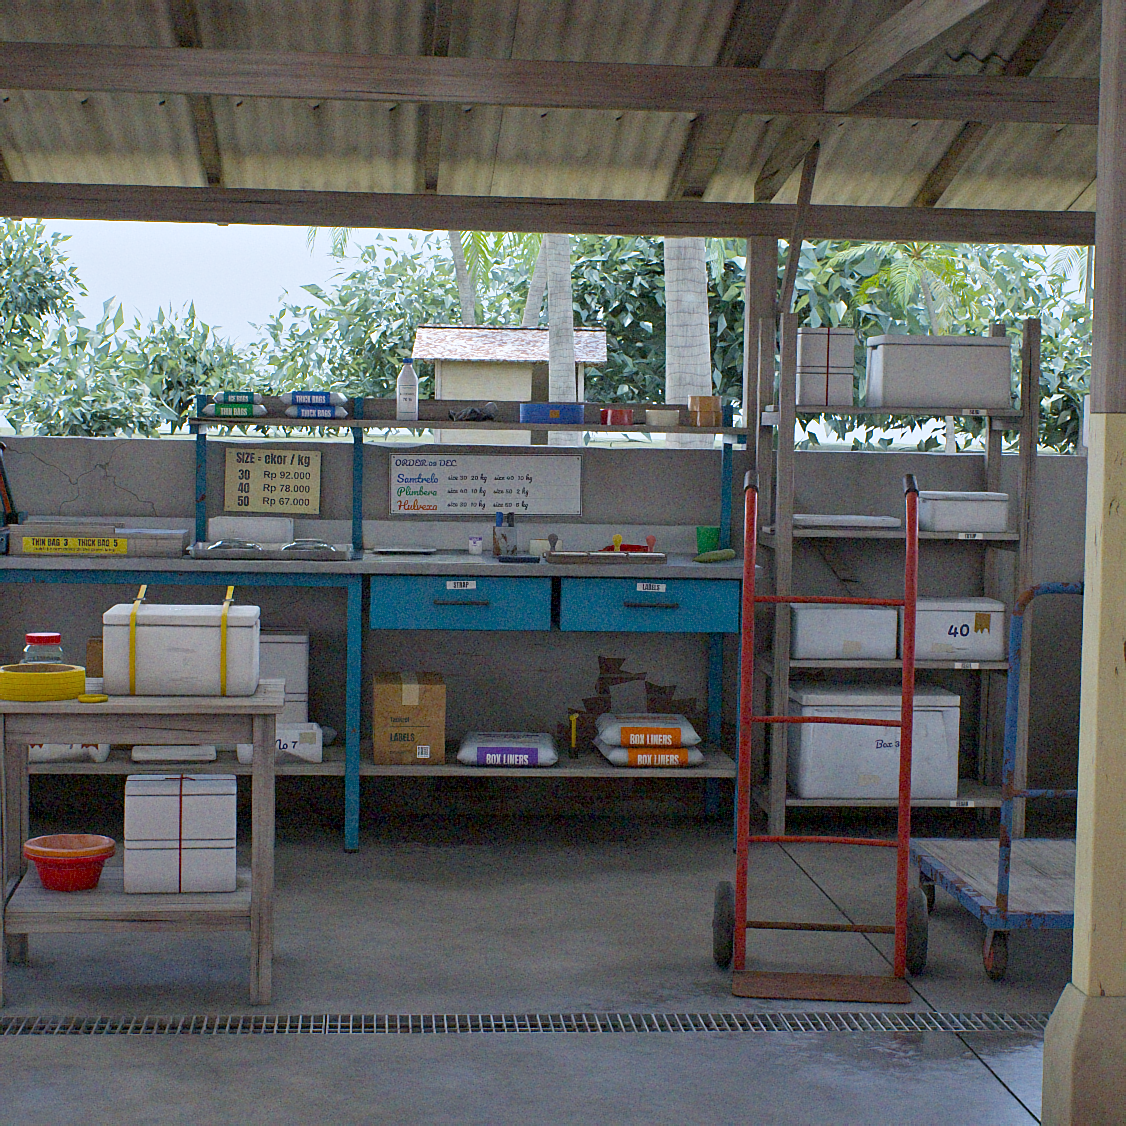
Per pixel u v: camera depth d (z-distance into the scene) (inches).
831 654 268.16
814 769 268.06
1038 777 288.23
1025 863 220.32
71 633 276.37
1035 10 235.70
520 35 241.85
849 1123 160.34
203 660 191.65
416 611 254.28
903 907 200.74
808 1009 191.30
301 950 208.83
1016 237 284.86
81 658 276.65
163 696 191.16
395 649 279.92
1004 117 243.32
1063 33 242.66
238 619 191.67
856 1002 193.92
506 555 258.90
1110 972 145.44
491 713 281.51
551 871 247.46
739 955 202.35
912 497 200.55
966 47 245.92
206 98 253.95
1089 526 145.99
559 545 270.71
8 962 202.17
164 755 255.24
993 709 287.10
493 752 257.45
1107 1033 144.72
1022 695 269.00
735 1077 171.05
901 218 283.46
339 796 280.50
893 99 242.10
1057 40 244.51
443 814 281.58
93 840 197.93
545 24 239.65
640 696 283.14
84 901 189.40
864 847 265.04
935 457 284.42
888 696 268.45
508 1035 181.46
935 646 269.73
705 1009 190.65
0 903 186.06
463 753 257.71
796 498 282.20
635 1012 189.25
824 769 268.19
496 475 279.18
